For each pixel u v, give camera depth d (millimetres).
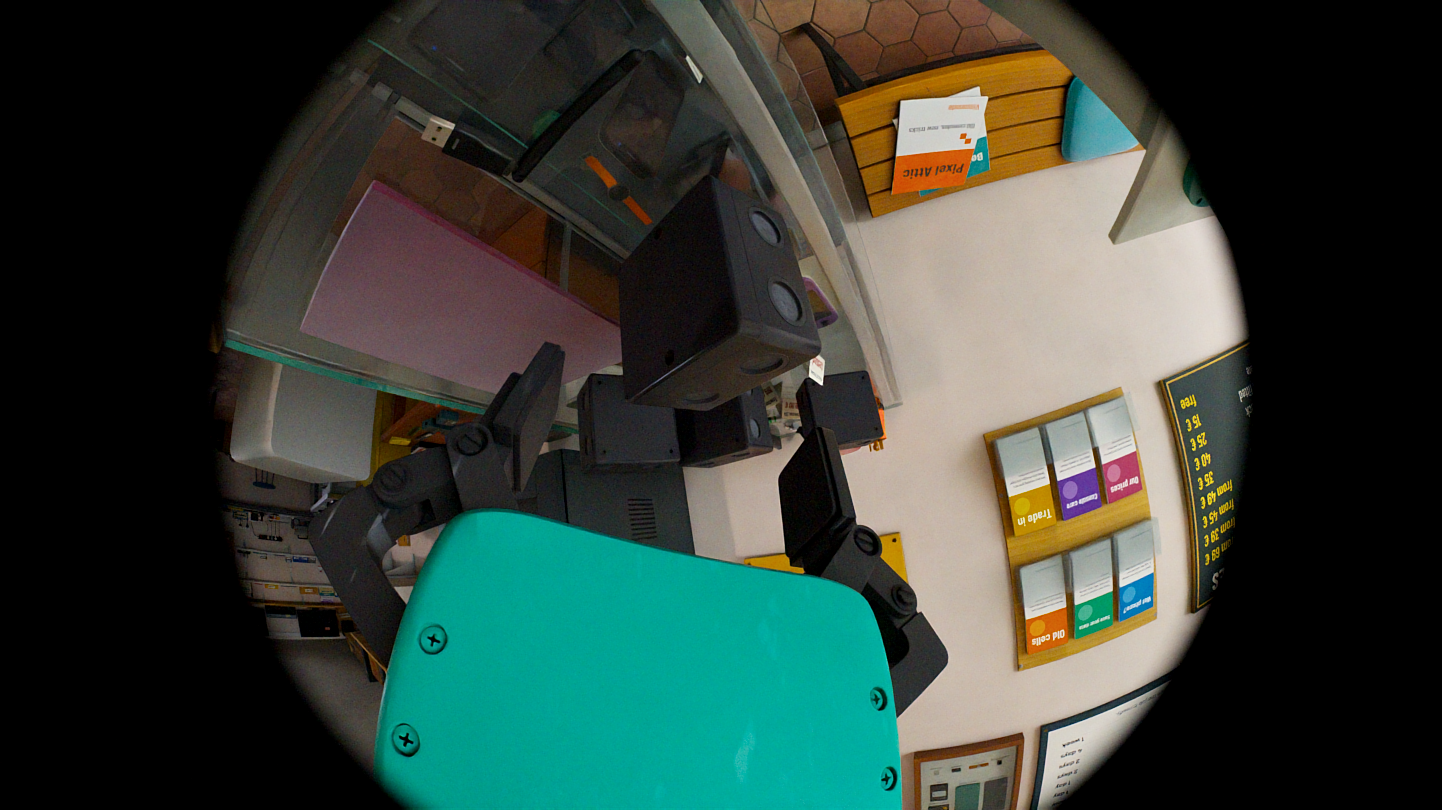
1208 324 461
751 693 54
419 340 266
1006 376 739
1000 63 451
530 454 106
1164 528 474
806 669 62
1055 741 450
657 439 427
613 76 120
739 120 170
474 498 71
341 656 2065
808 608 74
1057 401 671
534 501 797
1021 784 451
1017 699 550
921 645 91
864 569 97
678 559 74
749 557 929
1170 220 168
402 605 53
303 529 2476
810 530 117
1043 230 732
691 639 60
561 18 168
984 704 584
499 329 284
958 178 769
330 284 169
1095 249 656
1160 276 552
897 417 841
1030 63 430
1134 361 581
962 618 672
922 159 715
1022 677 563
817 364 469
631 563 69
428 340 270
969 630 657
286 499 2537
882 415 761
